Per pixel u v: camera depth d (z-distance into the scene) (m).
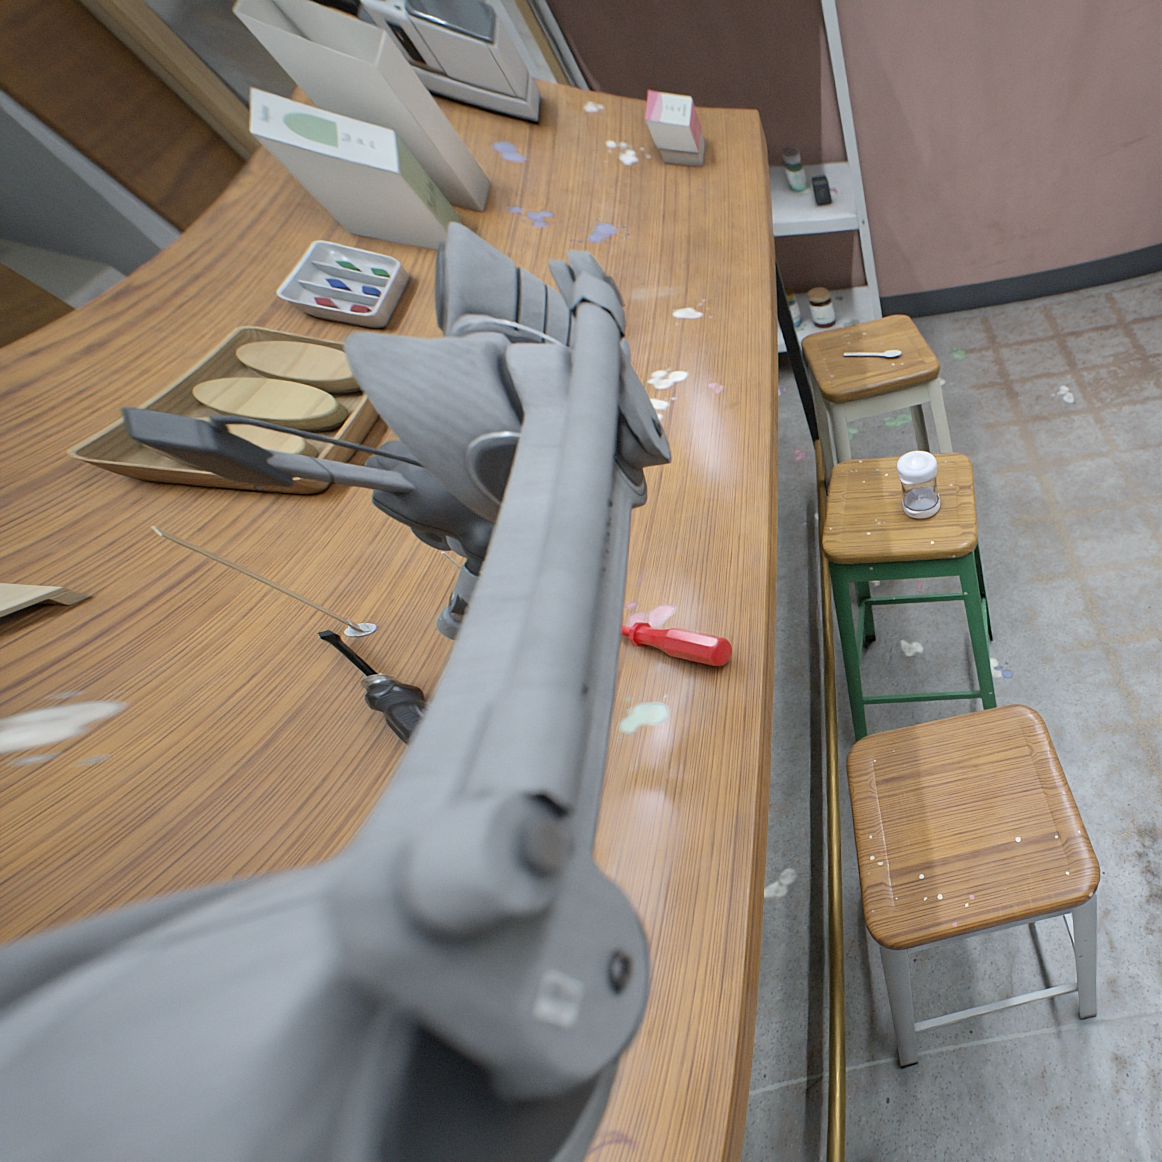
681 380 1.040
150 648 0.722
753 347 1.094
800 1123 1.210
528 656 0.160
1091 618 1.899
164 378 0.970
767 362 1.064
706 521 0.828
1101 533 2.125
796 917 1.422
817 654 1.887
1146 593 1.945
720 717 0.637
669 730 0.631
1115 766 1.593
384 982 0.125
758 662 0.678
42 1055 0.135
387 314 1.099
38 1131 0.129
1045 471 2.350
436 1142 0.145
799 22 2.512
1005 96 2.666
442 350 0.348
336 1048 0.134
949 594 1.712
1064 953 1.339
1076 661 1.804
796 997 1.327
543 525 0.276
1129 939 1.348
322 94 1.269
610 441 0.248
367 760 0.635
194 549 0.652
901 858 0.805
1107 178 2.877
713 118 1.623
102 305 1.039
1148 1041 1.243
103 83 2.592
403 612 0.748
